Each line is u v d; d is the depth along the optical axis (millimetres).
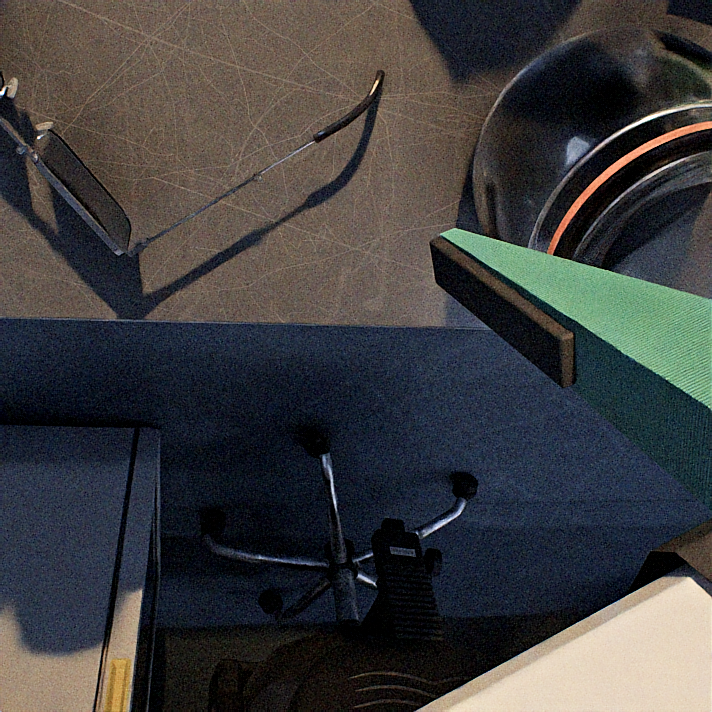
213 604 1958
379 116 305
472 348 1508
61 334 1375
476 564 1979
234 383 1495
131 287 342
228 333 1416
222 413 1541
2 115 287
